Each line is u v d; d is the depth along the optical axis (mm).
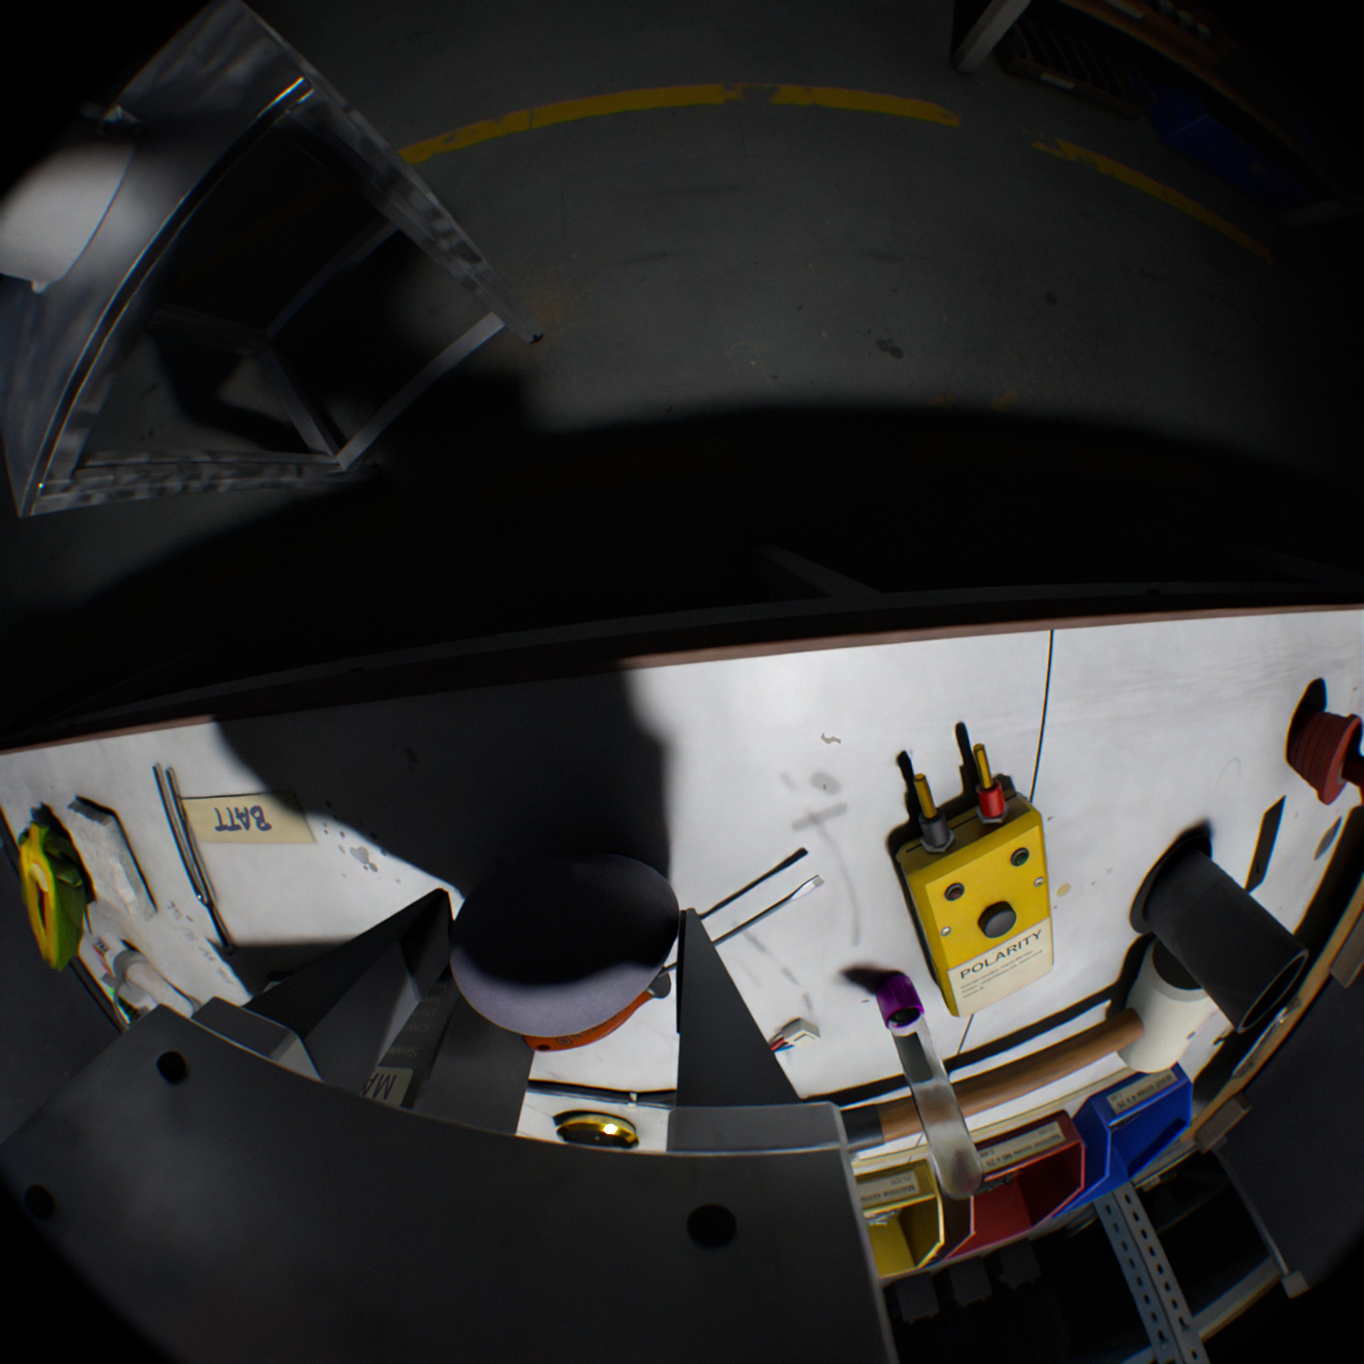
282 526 866
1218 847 199
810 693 163
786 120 630
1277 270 597
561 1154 54
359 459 725
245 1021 71
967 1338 793
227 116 100
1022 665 162
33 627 860
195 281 626
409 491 866
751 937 195
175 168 107
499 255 724
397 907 189
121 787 172
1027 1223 278
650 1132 251
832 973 204
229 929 200
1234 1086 261
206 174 120
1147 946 220
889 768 172
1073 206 657
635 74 576
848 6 470
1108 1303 1191
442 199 664
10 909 169
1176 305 715
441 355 670
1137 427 832
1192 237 629
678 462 873
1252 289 649
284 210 608
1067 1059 202
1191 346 748
